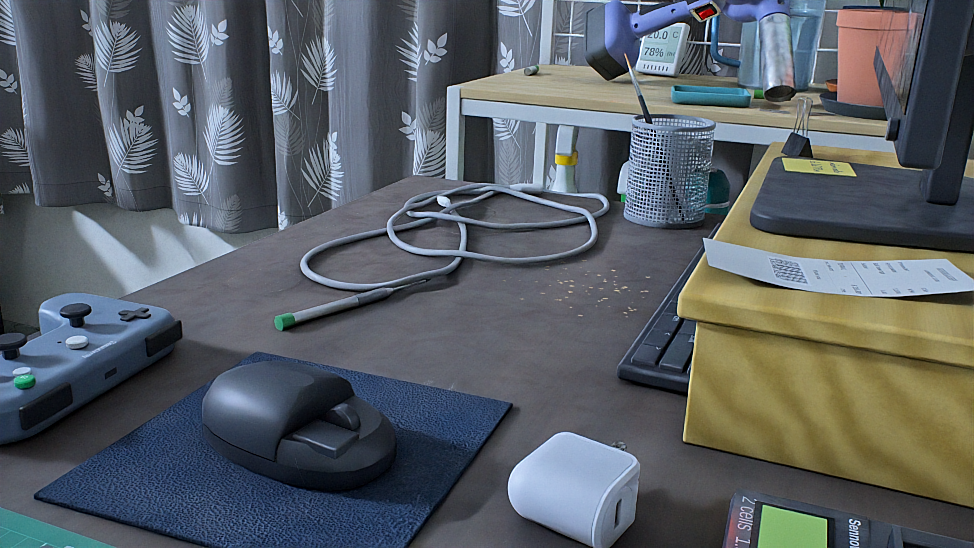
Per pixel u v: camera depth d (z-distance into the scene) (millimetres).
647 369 522
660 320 587
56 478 414
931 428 414
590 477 374
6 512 383
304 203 1715
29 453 434
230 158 1718
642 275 722
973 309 430
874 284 457
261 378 430
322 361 544
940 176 573
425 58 1470
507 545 377
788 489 427
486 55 1523
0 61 1897
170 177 1876
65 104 1842
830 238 534
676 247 800
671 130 827
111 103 1805
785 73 966
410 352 561
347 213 868
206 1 1631
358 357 551
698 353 447
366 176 1611
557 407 498
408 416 475
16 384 440
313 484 403
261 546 366
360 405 439
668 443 464
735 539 332
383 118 1576
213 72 1672
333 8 1562
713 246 492
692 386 453
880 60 683
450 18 1456
